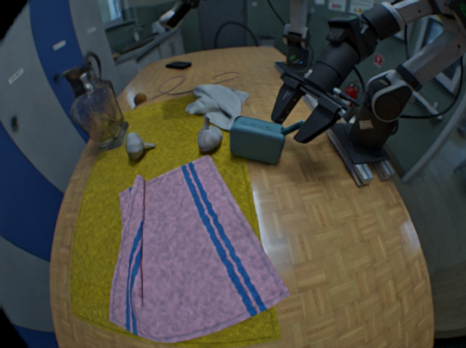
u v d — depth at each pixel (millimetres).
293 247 249
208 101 419
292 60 563
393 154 1324
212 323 174
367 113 268
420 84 153
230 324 174
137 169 337
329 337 155
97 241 234
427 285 161
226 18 2467
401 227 249
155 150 369
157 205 282
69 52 340
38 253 221
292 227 269
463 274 268
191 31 2410
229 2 2168
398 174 1276
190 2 204
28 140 234
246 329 172
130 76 950
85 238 234
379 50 1089
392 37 843
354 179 319
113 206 281
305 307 191
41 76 226
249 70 650
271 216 281
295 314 186
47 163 345
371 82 255
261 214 283
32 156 261
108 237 243
